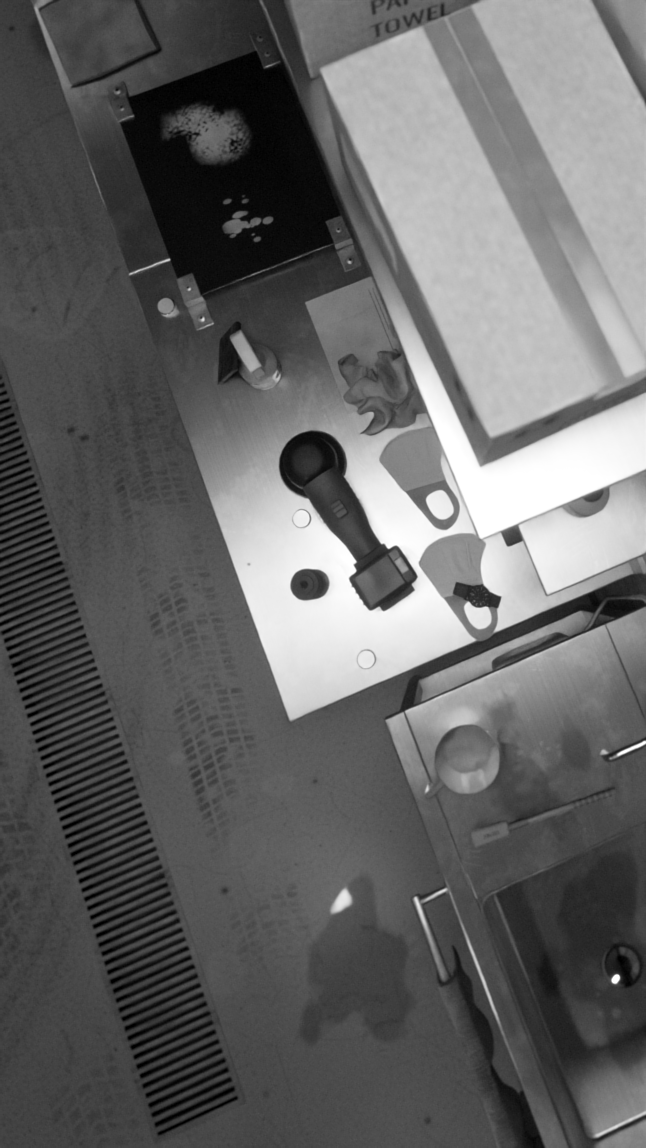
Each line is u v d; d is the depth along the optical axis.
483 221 0.985
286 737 2.937
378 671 2.115
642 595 2.048
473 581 2.150
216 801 2.901
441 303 0.970
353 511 2.066
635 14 1.047
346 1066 2.771
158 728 2.938
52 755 2.995
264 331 2.256
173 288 2.273
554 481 1.174
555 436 1.185
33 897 2.845
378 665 2.118
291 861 2.872
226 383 2.232
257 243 2.262
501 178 0.993
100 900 2.844
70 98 2.360
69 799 2.896
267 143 2.309
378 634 2.130
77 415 3.115
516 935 2.262
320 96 1.265
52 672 2.963
